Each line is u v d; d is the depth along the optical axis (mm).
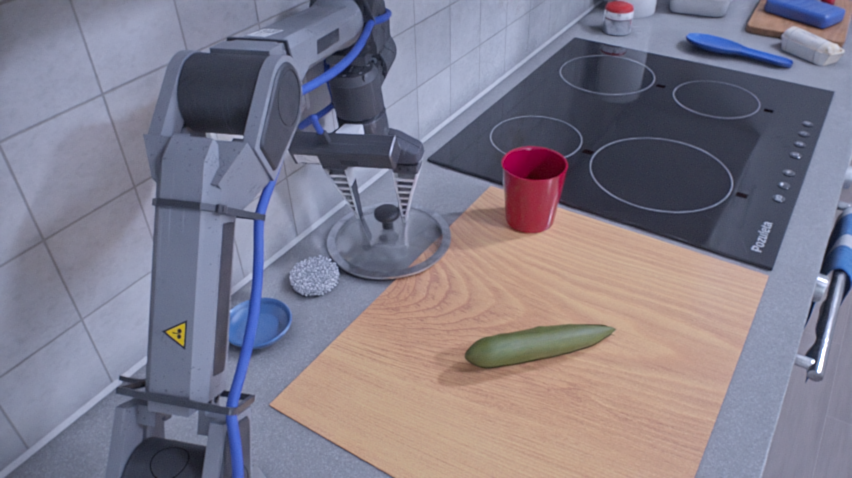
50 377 646
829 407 1759
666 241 893
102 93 598
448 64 1108
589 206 950
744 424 661
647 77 1280
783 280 827
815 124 1123
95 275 654
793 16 1467
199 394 448
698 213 931
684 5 1544
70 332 650
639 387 699
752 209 935
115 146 627
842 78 1276
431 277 844
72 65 566
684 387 697
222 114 472
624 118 1152
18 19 516
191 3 647
